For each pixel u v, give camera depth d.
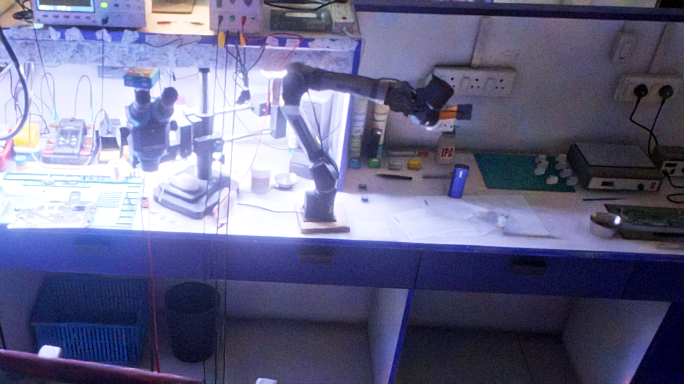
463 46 2.309
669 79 2.301
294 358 2.898
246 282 2.963
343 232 2.142
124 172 2.396
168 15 2.152
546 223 2.192
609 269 2.129
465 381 2.811
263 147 2.540
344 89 1.903
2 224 2.159
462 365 2.878
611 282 2.158
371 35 2.305
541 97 2.397
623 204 2.280
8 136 2.216
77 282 3.020
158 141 1.948
